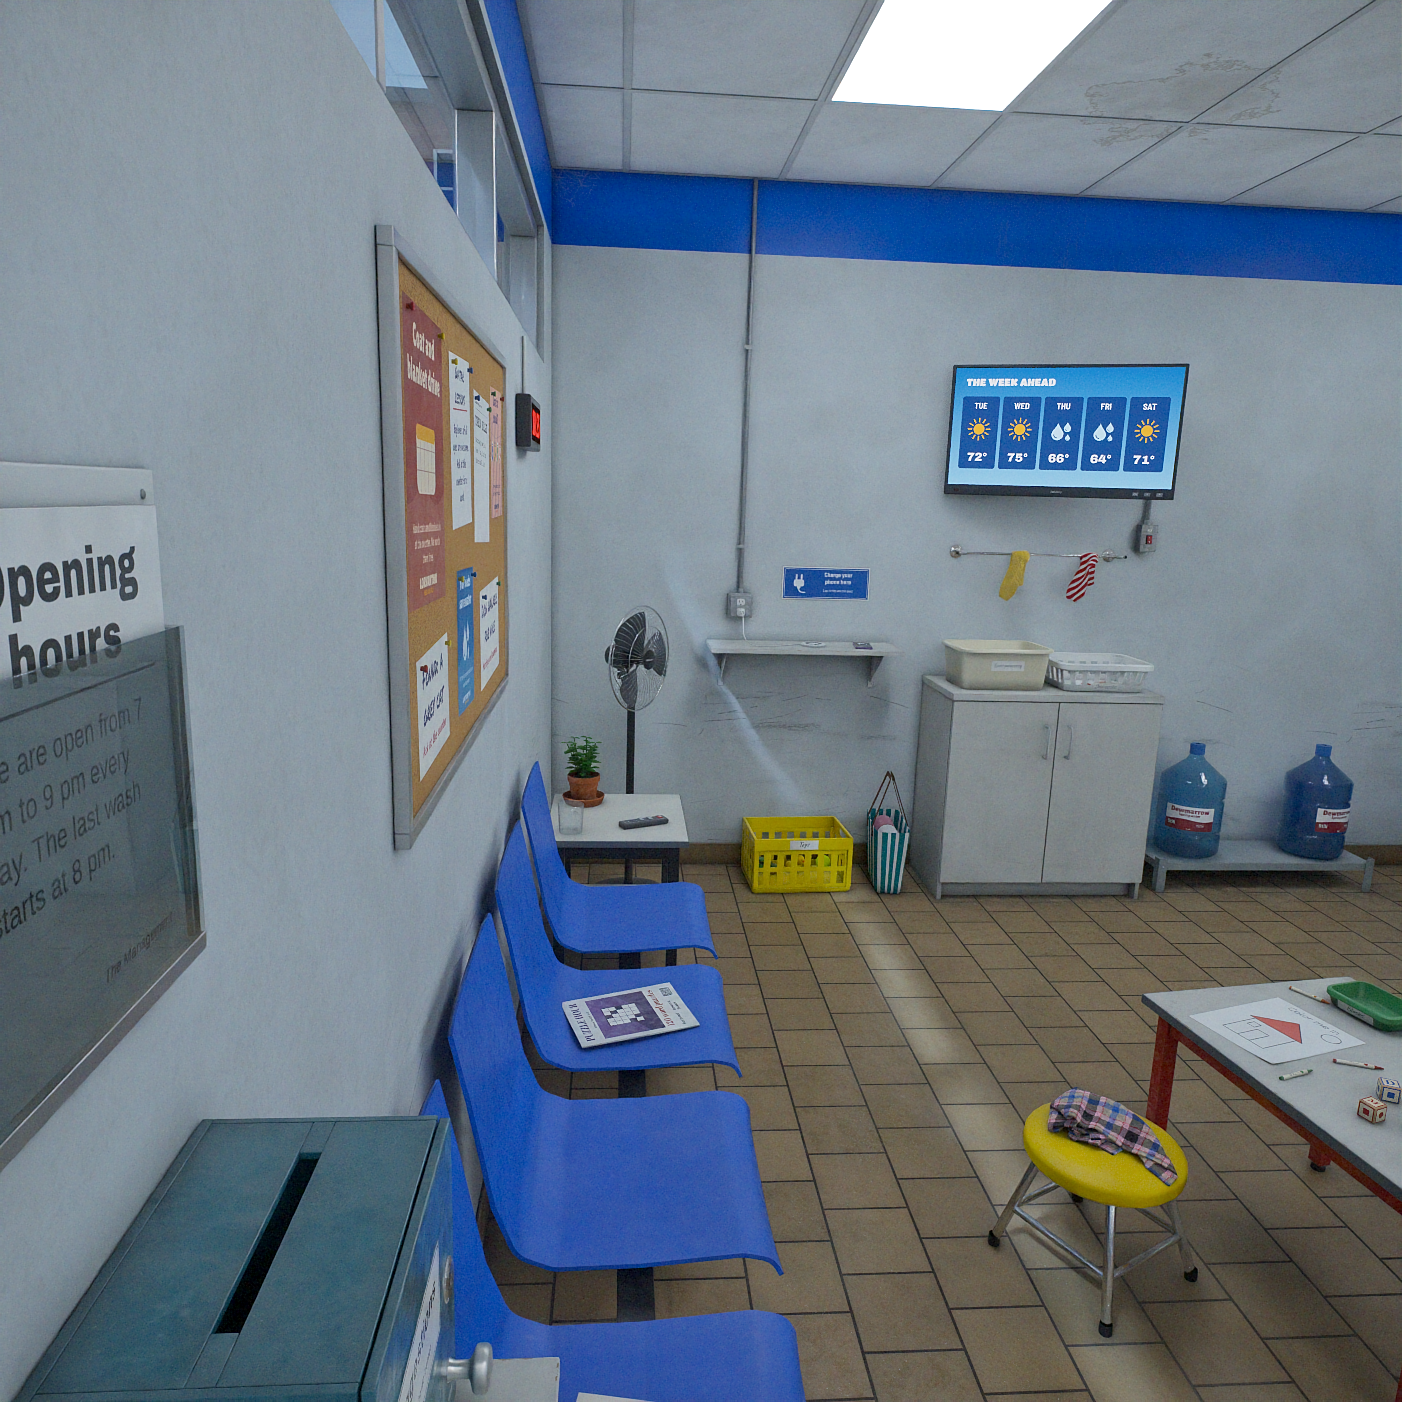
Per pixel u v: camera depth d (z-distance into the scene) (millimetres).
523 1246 1610
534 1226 1670
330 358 1008
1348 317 4309
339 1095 1080
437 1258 676
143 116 611
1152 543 4396
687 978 2543
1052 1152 2133
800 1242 2268
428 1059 1597
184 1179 652
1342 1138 1873
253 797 812
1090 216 4151
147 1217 618
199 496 700
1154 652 4544
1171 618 4518
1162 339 4271
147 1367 513
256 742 817
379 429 1216
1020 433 4140
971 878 4224
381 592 1238
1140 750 4165
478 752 2120
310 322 942
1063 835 4215
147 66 615
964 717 4082
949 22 2660
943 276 4156
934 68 2944
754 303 4124
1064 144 3548
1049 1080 2938
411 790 1326
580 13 2684
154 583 610
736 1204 1736
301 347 917
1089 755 4153
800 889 4272
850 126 3438
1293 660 4599
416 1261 606
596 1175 1822
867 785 4571
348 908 1106
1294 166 3703
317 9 950
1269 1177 2538
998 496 4353
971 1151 2605
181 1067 684
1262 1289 2172
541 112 3386
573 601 4311
